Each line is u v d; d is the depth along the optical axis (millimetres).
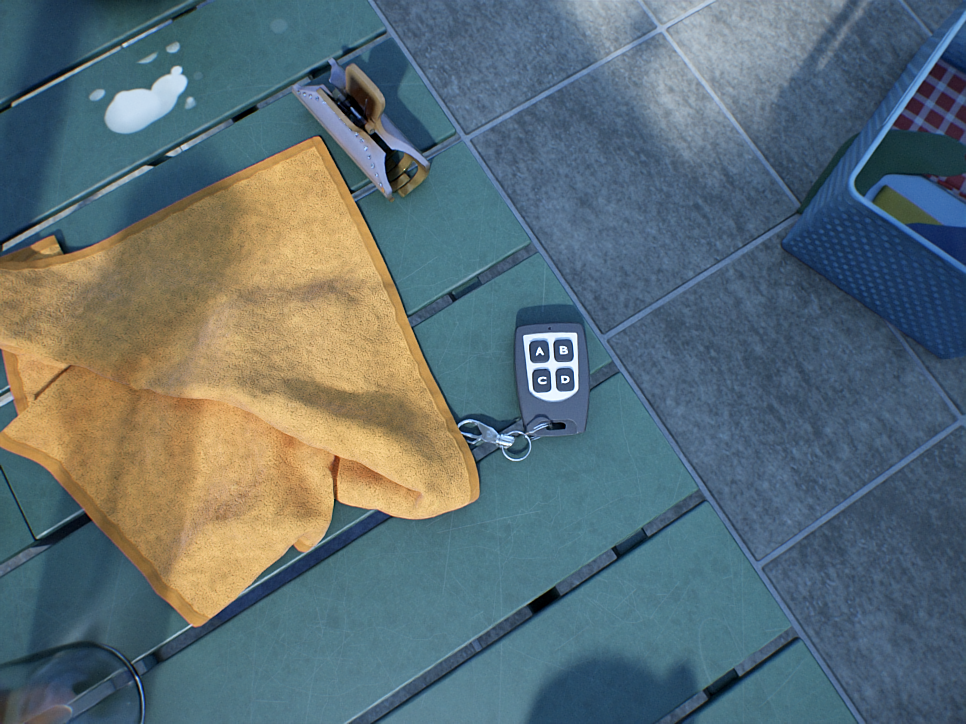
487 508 333
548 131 1205
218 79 381
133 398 341
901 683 1019
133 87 380
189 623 322
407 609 324
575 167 1191
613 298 1141
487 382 346
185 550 319
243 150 372
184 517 329
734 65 1237
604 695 316
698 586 326
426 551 329
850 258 1053
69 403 326
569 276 1148
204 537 318
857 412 1106
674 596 325
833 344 1129
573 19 1253
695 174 1191
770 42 1249
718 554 329
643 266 1154
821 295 1147
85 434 337
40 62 383
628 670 318
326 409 313
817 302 1144
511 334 351
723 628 322
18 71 382
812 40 1251
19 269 340
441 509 319
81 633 321
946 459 1091
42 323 324
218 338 327
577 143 1201
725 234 1168
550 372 335
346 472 328
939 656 1028
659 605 324
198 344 332
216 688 316
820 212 1014
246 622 322
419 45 1238
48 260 349
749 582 326
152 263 352
